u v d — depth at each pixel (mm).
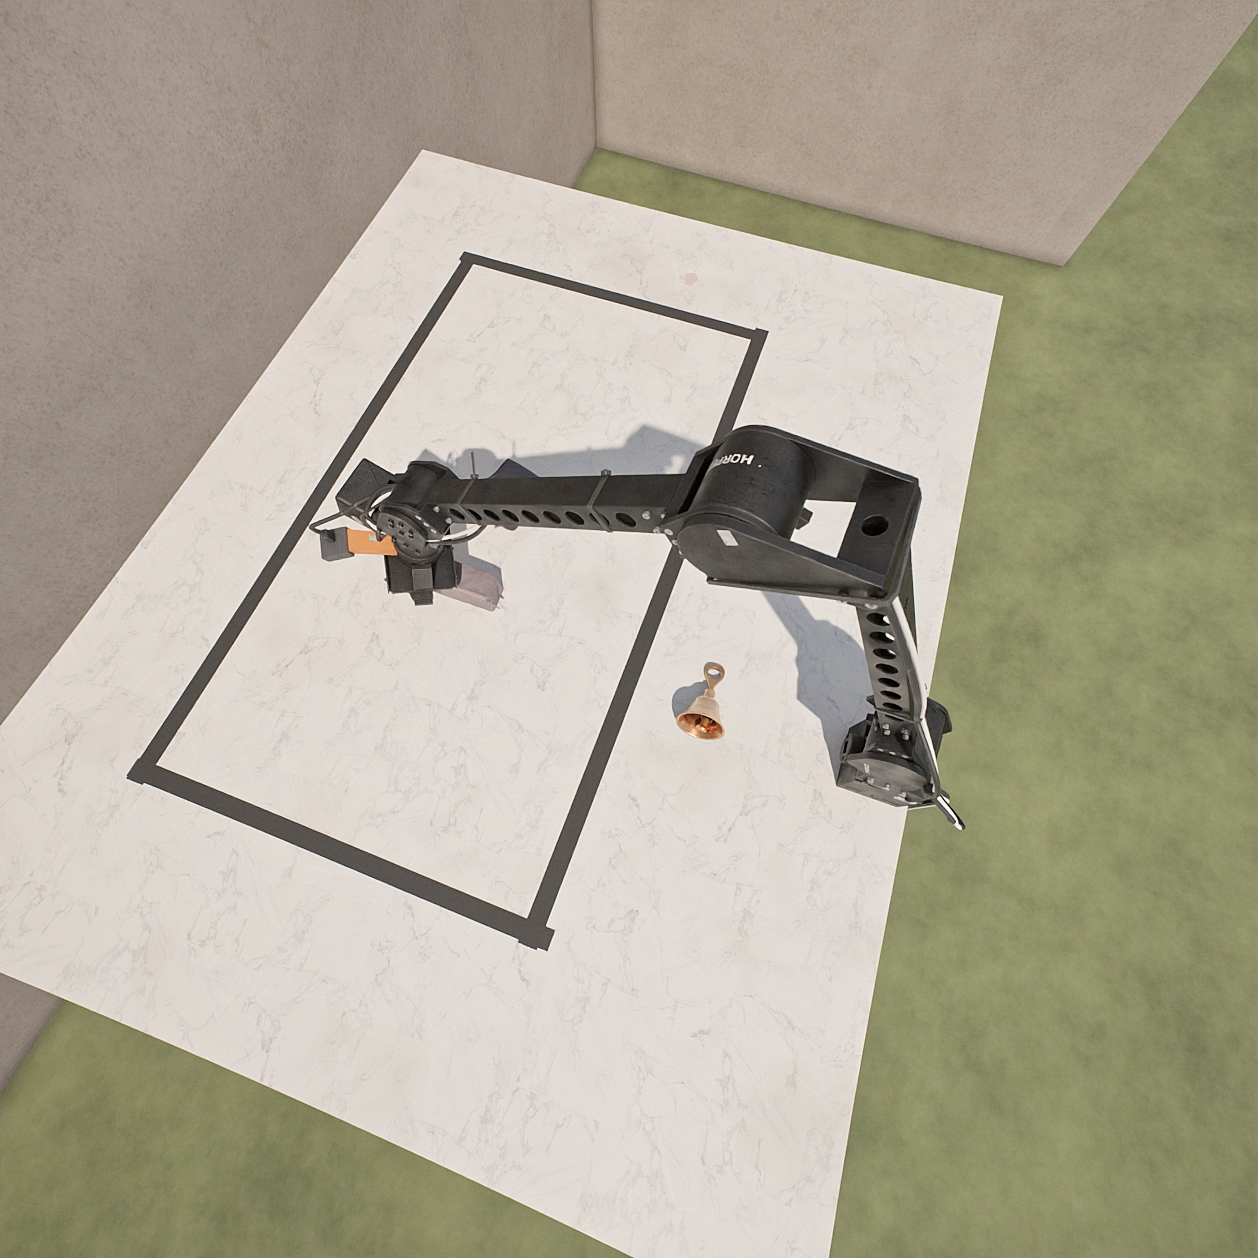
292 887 736
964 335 1049
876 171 2174
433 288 1085
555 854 750
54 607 1064
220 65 1027
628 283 1091
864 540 361
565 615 863
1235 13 1601
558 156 2186
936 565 892
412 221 1145
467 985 699
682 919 724
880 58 1912
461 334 1047
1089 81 1799
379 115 1365
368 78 1307
